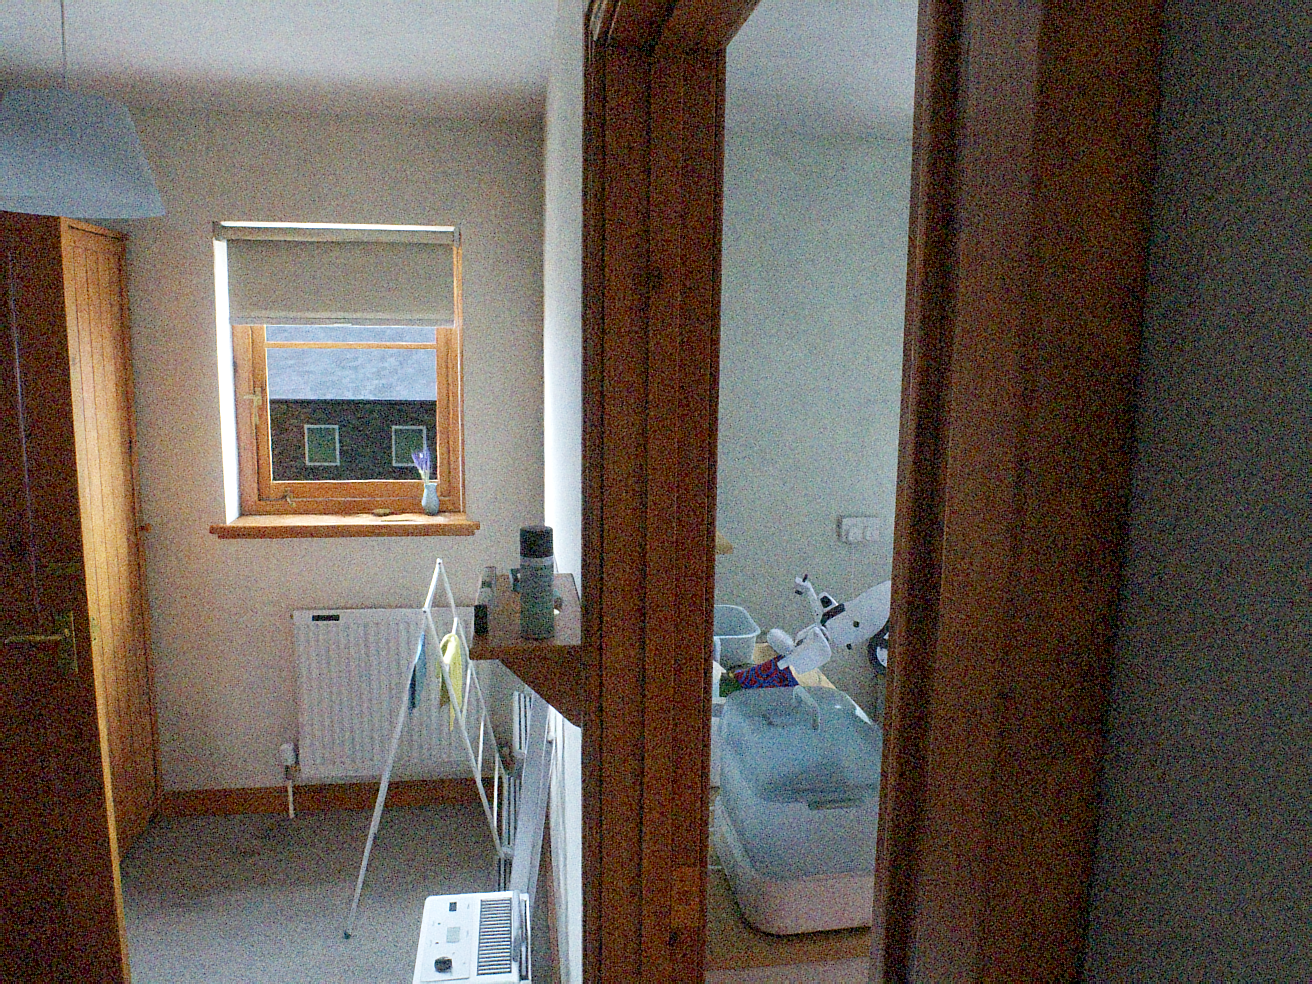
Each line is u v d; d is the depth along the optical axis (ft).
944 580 0.573
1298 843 0.388
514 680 11.305
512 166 10.424
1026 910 0.520
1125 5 0.452
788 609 11.688
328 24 7.178
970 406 0.538
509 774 11.473
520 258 10.586
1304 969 0.383
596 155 3.366
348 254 10.443
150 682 10.440
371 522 10.737
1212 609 0.439
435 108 9.834
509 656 4.079
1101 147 0.461
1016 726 0.504
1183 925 0.457
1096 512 0.490
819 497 11.530
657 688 3.642
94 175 5.080
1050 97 0.458
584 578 3.727
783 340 11.172
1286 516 0.395
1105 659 0.505
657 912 3.786
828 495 11.543
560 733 7.273
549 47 7.737
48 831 7.367
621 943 3.823
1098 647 0.502
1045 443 0.480
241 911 9.108
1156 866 0.478
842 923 4.336
